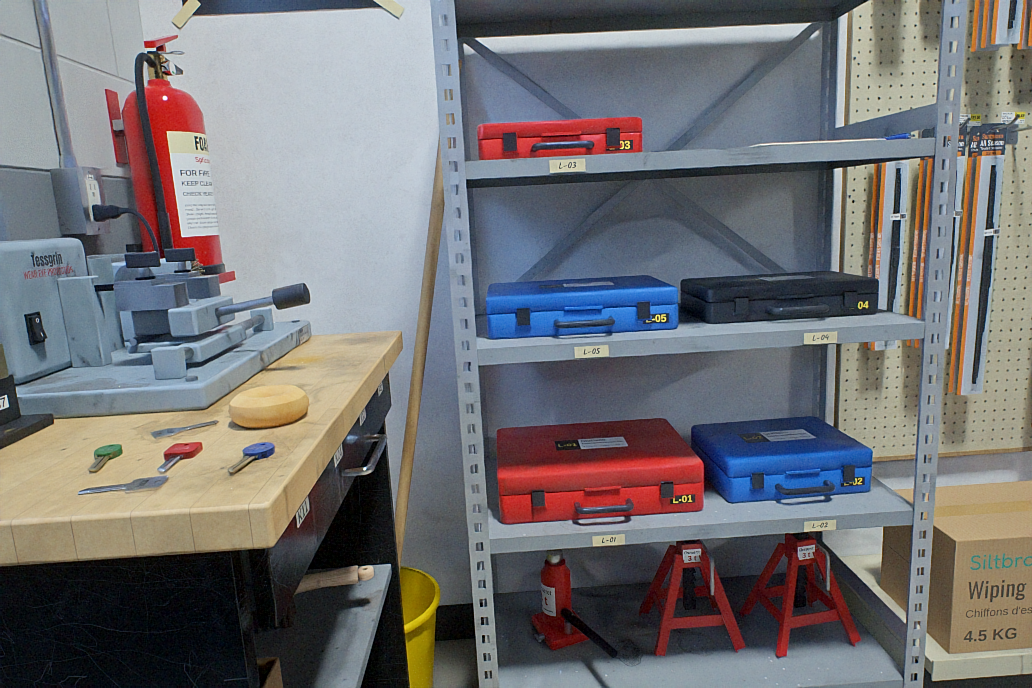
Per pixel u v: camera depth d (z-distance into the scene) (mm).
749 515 1289
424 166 1550
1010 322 1650
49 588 501
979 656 1358
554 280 1483
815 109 1564
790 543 1473
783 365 1673
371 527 1205
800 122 1567
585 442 1444
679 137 1562
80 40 1246
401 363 1631
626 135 1219
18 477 554
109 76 1335
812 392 1661
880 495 1344
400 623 1241
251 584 550
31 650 510
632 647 1482
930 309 1201
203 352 809
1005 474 1752
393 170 1548
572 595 1693
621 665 1425
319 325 1606
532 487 1289
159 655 515
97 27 1303
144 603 507
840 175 1594
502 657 1471
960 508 1464
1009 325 1651
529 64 1519
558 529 1273
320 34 1489
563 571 1522
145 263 812
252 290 1584
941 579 1385
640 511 1307
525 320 1244
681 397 1677
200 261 1353
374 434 904
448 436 1669
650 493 1301
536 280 1608
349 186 1551
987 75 1541
